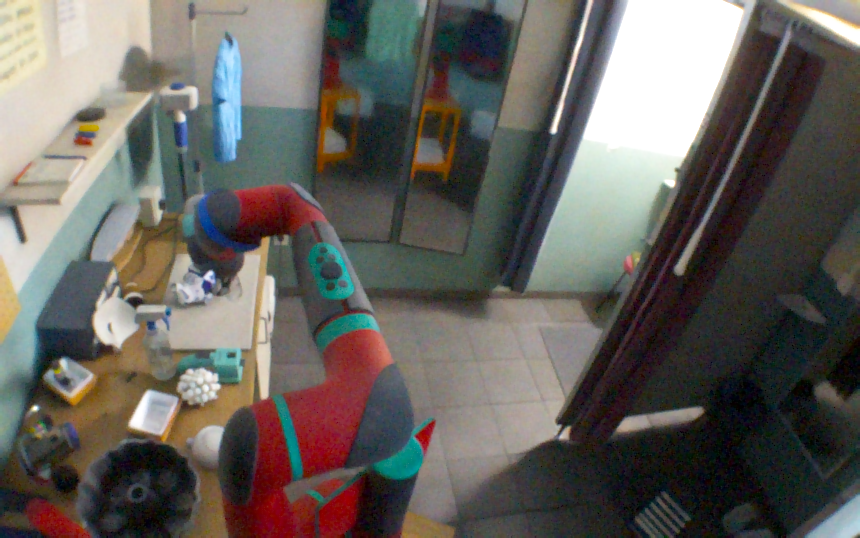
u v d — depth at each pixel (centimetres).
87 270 125.7
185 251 159.3
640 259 169.9
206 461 98.7
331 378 59.0
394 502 70.8
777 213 166.2
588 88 209.7
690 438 246.0
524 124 241.2
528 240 265.6
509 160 253.0
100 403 107.1
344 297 65.9
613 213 288.2
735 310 199.1
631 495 212.2
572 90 212.8
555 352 282.6
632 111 246.3
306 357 247.8
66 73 113.1
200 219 72.3
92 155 107.2
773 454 212.1
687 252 136.3
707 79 240.2
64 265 123.2
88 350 113.7
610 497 211.3
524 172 259.2
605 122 248.0
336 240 74.3
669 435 245.9
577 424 200.7
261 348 182.8
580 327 304.7
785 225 171.4
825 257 189.8
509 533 190.8
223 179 228.7
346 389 56.4
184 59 189.1
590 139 253.1
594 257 308.0
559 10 206.4
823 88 133.4
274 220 77.4
